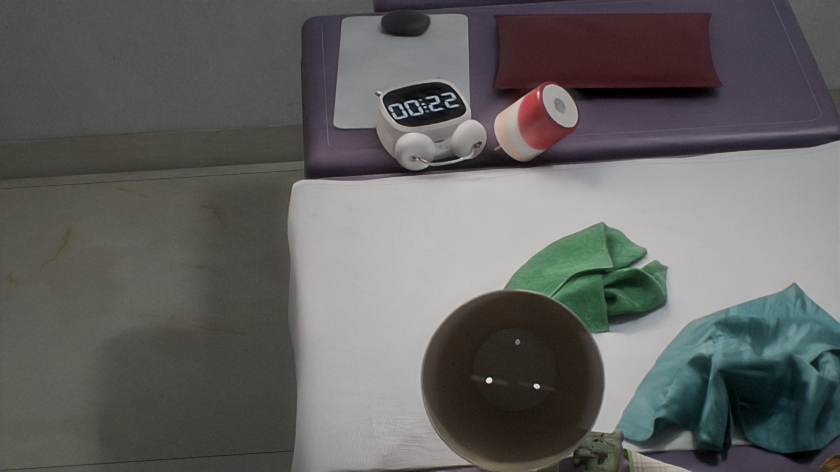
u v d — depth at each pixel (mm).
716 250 2386
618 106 2663
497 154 2590
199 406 3271
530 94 2518
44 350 3405
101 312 3487
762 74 2717
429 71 2750
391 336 2272
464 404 2109
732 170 2522
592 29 2755
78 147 3810
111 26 3682
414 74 2745
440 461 2099
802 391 2108
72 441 3210
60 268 3597
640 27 2759
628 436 2115
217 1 3667
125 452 3184
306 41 2844
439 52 2791
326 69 2767
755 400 2128
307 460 2115
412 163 2536
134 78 3745
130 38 3698
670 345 2239
